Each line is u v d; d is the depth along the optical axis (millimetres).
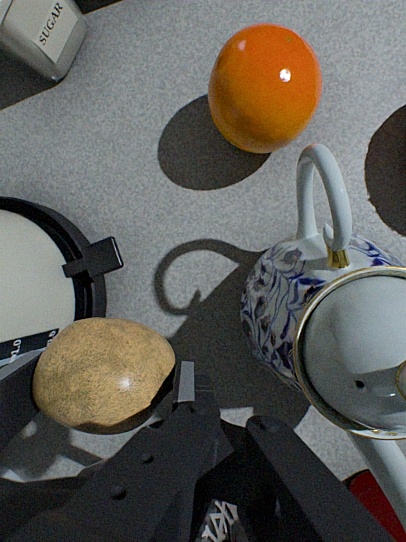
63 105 280
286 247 206
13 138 289
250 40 179
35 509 51
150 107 269
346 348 107
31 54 239
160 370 112
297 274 166
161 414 280
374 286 117
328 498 57
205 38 259
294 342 128
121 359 103
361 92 243
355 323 108
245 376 267
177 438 63
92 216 281
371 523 52
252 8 252
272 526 73
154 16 265
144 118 270
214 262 266
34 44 234
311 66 185
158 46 265
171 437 63
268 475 66
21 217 249
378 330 102
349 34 242
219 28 257
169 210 270
